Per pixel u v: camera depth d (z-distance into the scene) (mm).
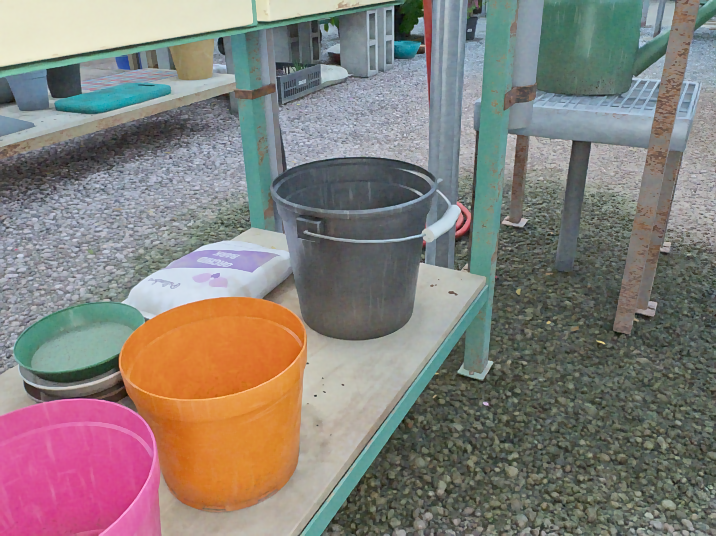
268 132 1165
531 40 890
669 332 1212
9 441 509
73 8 268
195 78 2596
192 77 2591
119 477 539
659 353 1155
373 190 939
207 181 2107
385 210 741
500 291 1380
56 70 2269
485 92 889
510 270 1466
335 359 814
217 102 3246
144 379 620
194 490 581
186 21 325
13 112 2127
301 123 2786
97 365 702
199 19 333
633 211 1774
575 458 920
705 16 1206
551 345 1185
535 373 1111
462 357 1153
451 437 966
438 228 764
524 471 901
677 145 1118
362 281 799
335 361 810
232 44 1068
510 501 851
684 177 2021
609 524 813
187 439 541
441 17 1090
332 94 3354
